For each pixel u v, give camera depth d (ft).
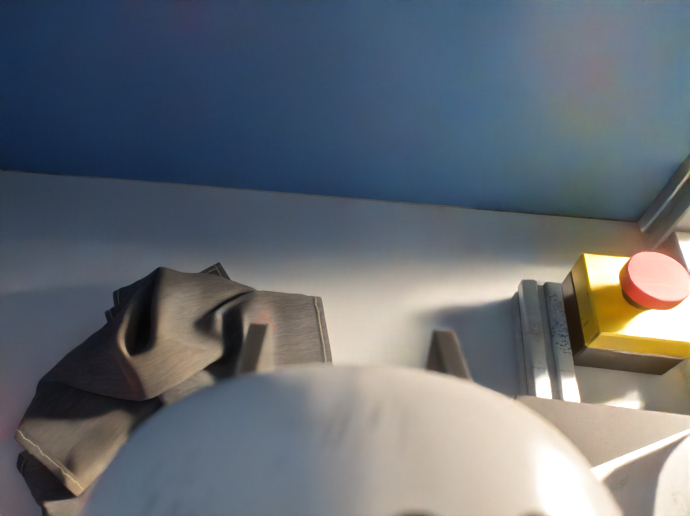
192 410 0.185
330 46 1.054
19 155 1.519
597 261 1.080
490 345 1.151
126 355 1.017
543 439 0.183
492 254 1.318
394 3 0.957
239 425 0.166
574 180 1.279
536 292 1.124
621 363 1.066
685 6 0.886
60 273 1.321
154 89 1.223
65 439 1.011
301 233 1.385
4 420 1.073
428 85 1.101
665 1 0.884
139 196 1.497
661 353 1.002
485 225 1.383
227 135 1.320
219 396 0.188
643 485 0.660
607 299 1.018
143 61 1.156
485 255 1.317
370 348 1.155
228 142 1.342
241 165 1.413
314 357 1.140
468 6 0.941
